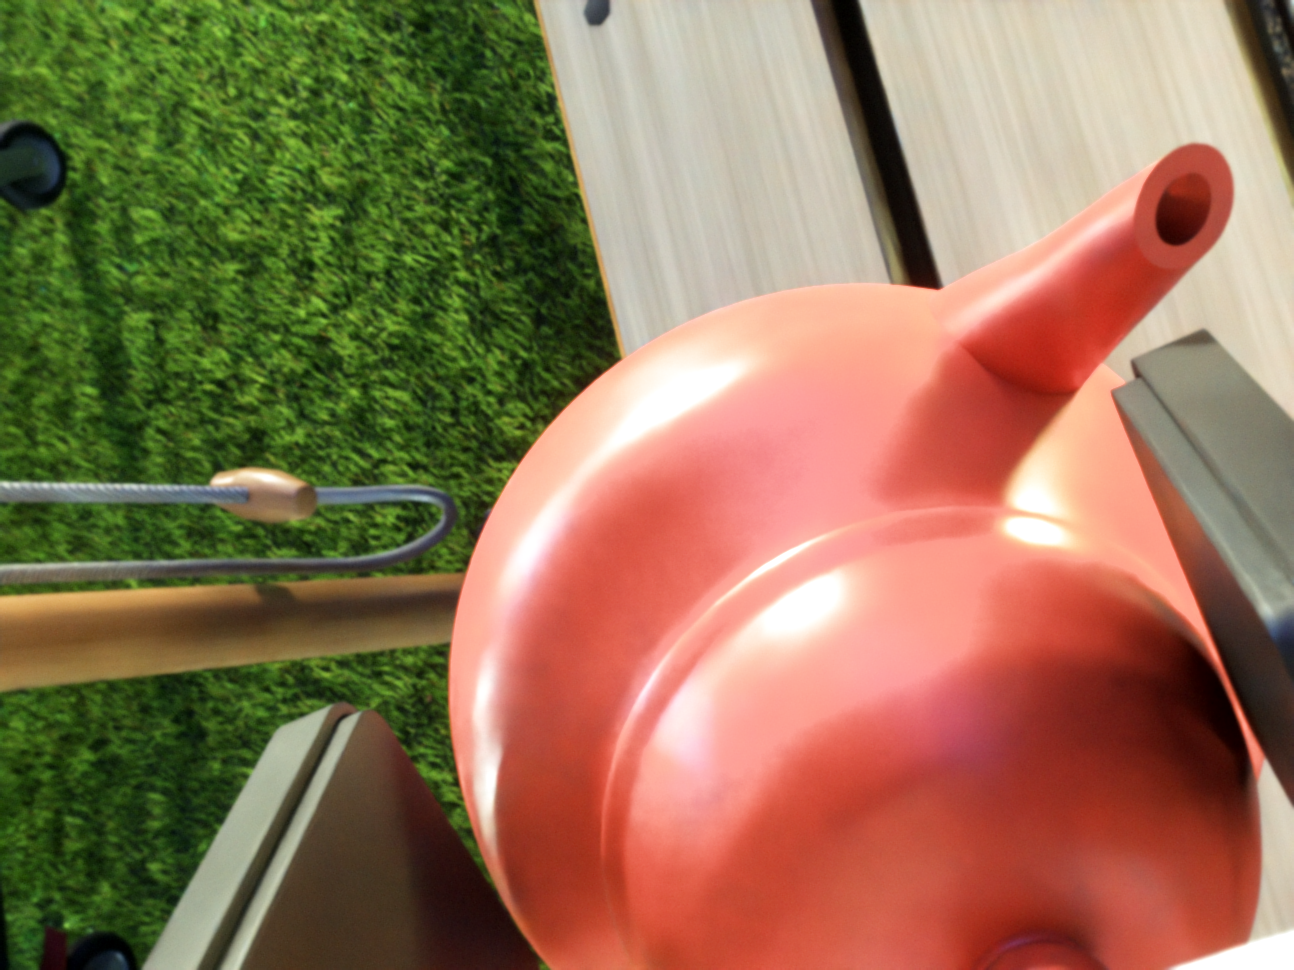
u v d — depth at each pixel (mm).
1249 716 105
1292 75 996
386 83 1458
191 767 1583
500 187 1378
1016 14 327
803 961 95
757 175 362
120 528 1667
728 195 366
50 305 1742
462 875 118
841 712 95
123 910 1654
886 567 102
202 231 1600
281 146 1536
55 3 1745
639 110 381
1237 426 84
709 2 370
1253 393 87
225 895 94
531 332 1351
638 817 105
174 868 1607
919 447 109
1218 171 98
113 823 1648
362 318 1466
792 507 108
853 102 351
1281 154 298
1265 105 299
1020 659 95
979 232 331
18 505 1760
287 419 1525
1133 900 94
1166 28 309
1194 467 85
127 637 643
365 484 1465
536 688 114
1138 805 94
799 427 111
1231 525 78
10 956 1748
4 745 1767
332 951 97
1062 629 98
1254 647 79
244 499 709
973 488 108
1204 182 98
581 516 114
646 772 105
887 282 343
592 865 113
